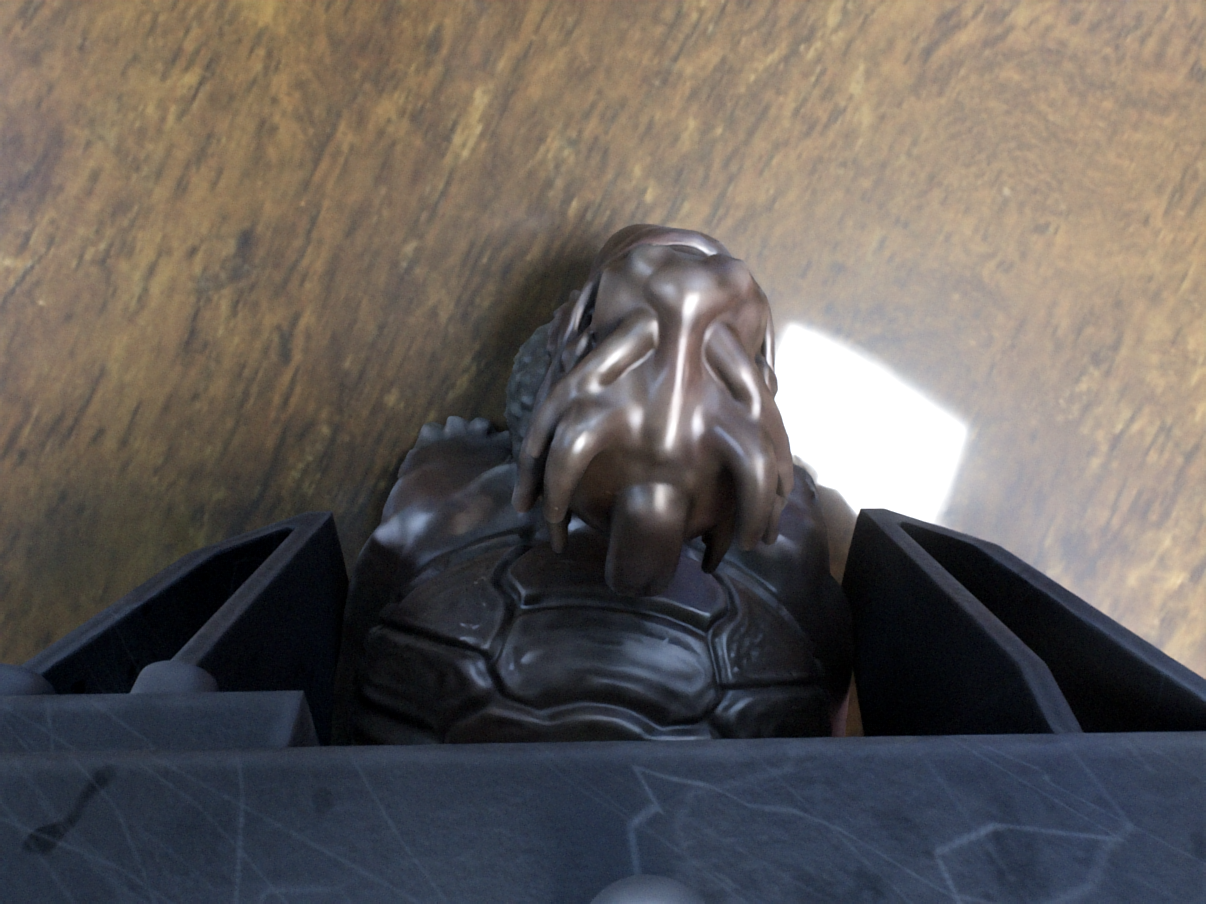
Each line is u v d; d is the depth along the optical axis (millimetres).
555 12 116
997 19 118
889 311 120
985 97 118
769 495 66
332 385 117
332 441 118
